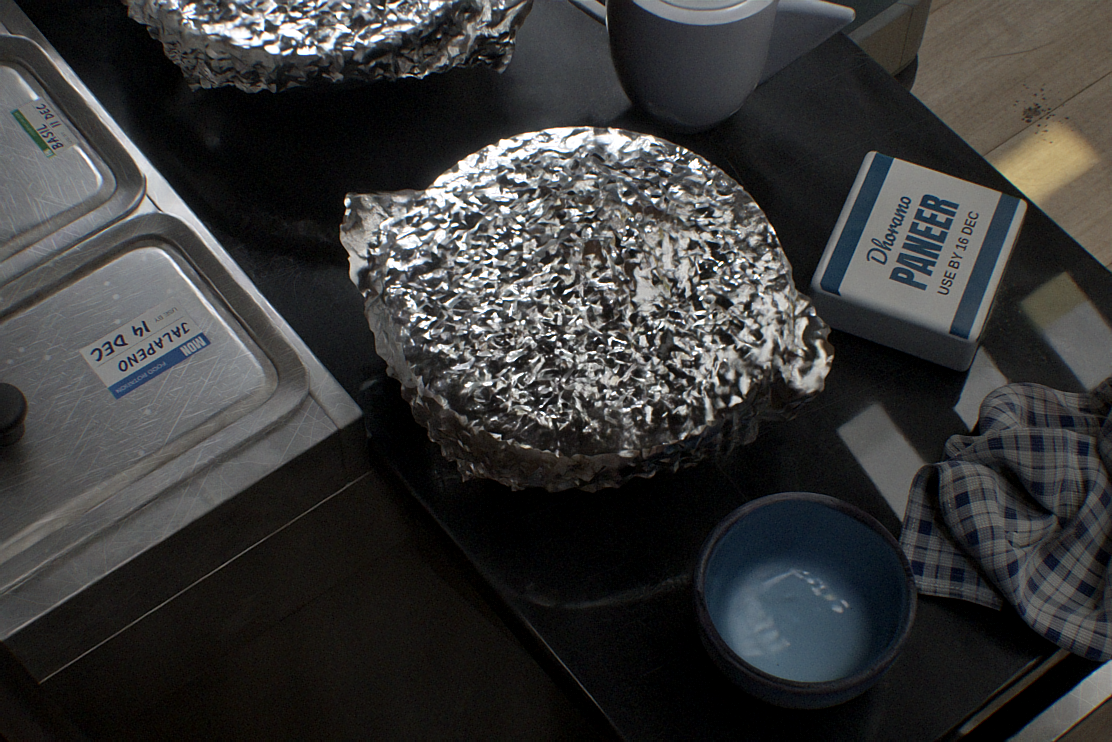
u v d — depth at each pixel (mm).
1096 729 1518
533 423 1148
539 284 1196
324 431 1209
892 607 1155
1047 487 1193
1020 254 1327
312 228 1330
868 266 1270
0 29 1370
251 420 1208
